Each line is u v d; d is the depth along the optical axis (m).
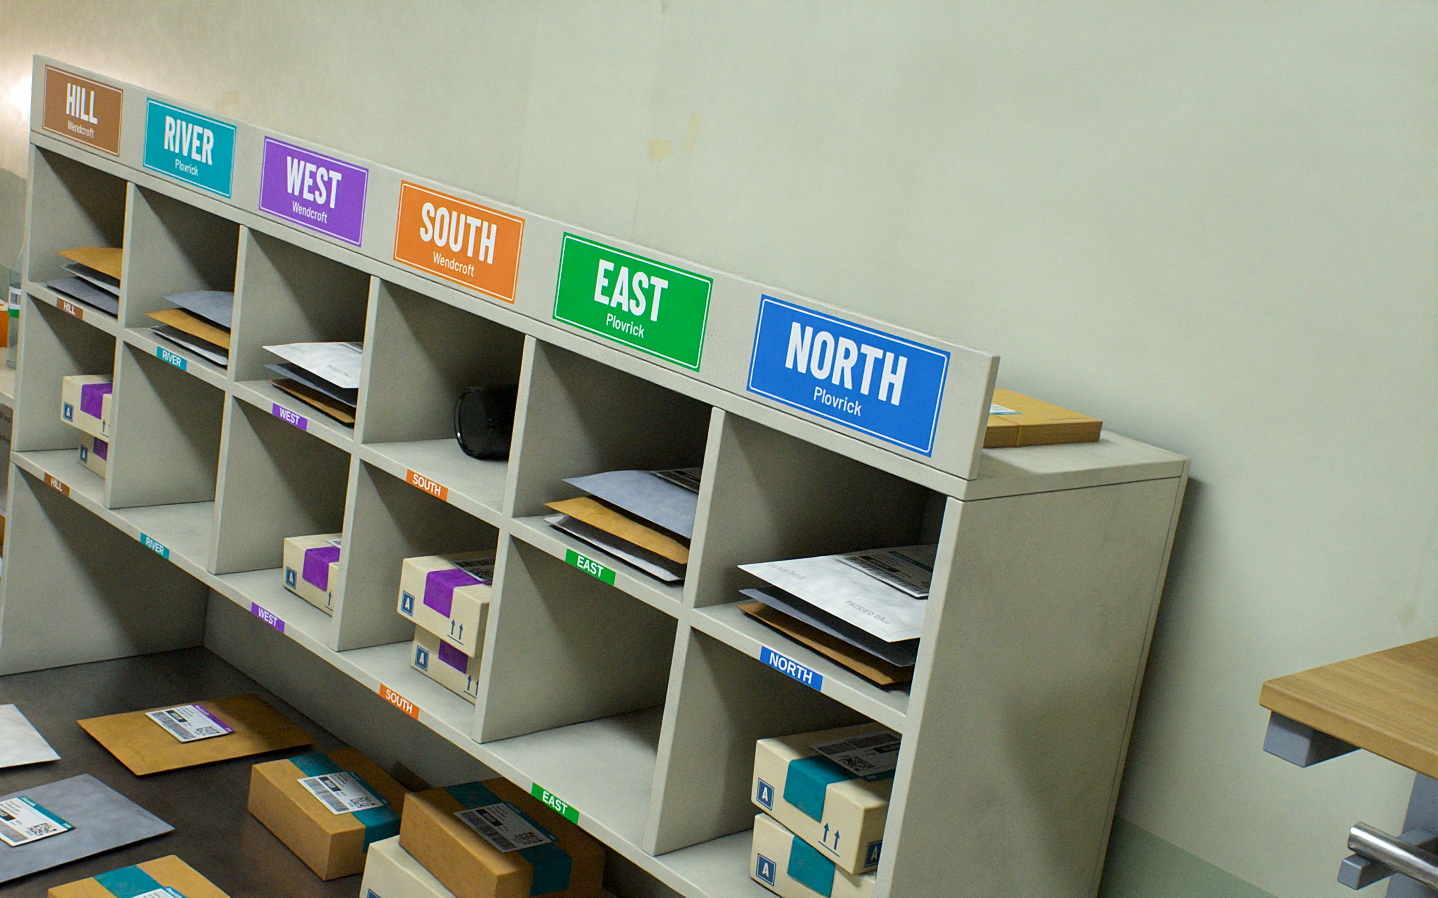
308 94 2.512
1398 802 1.458
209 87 2.693
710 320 1.505
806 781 1.525
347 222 1.877
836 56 1.827
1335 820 1.495
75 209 2.419
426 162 2.330
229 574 2.122
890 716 1.389
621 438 1.784
